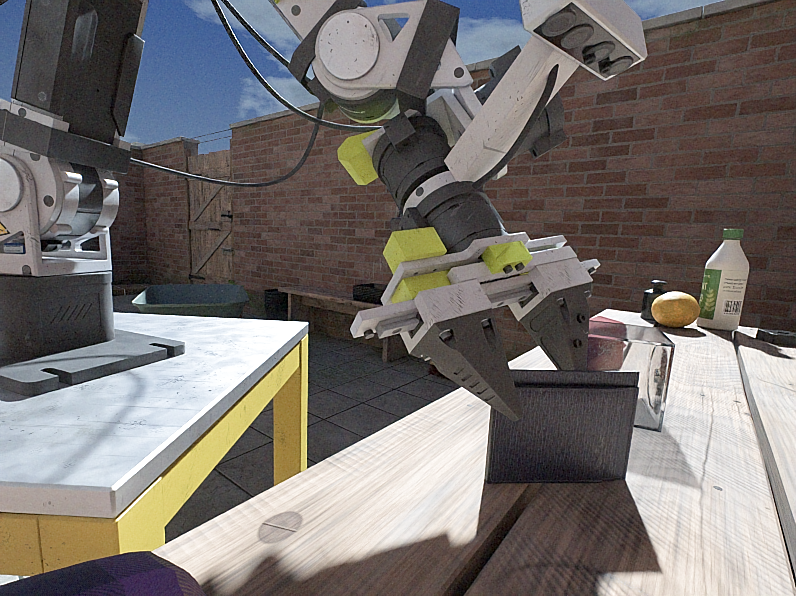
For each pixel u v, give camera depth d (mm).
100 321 373
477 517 223
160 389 299
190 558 186
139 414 258
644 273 2313
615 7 205
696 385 462
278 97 375
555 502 239
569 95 2460
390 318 226
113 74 338
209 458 282
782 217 1942
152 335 449
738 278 776
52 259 365
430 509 228
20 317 319
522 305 286
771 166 1946
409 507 229
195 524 1341
